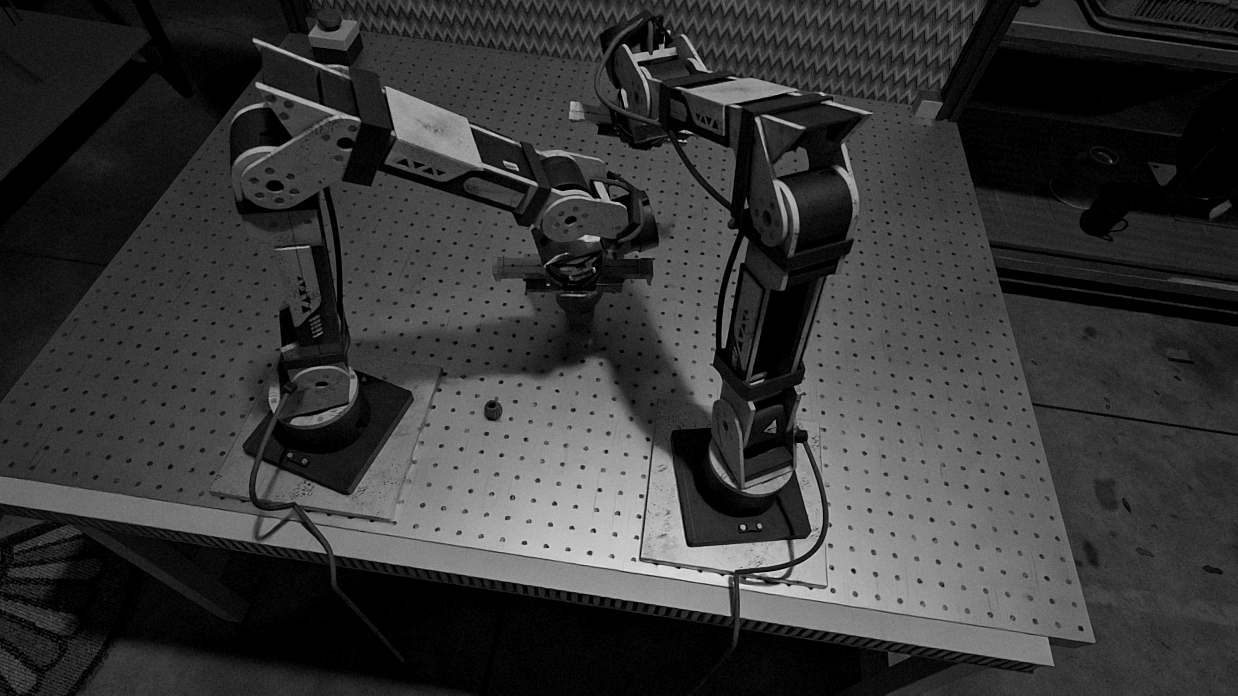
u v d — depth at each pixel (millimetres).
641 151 1184
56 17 2208
